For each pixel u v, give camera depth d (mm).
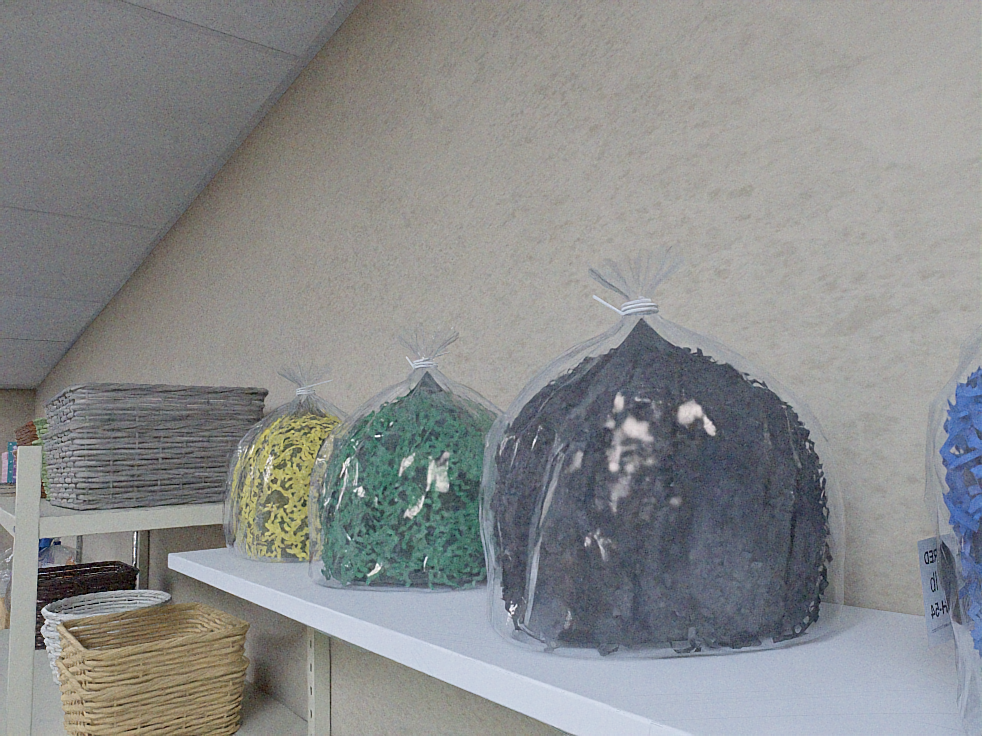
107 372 3292
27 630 983
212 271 1939
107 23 1289
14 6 1232
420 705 991
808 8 570
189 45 1365
